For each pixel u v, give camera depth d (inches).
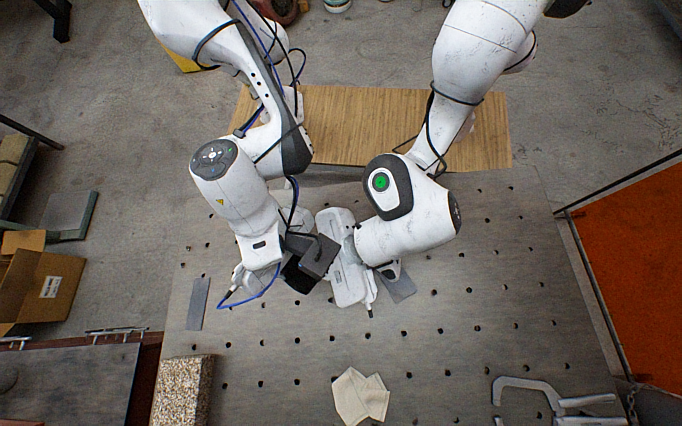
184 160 81.98
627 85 79.00
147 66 98.24
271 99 16.77
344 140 40.66
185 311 31.33
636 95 77.55
